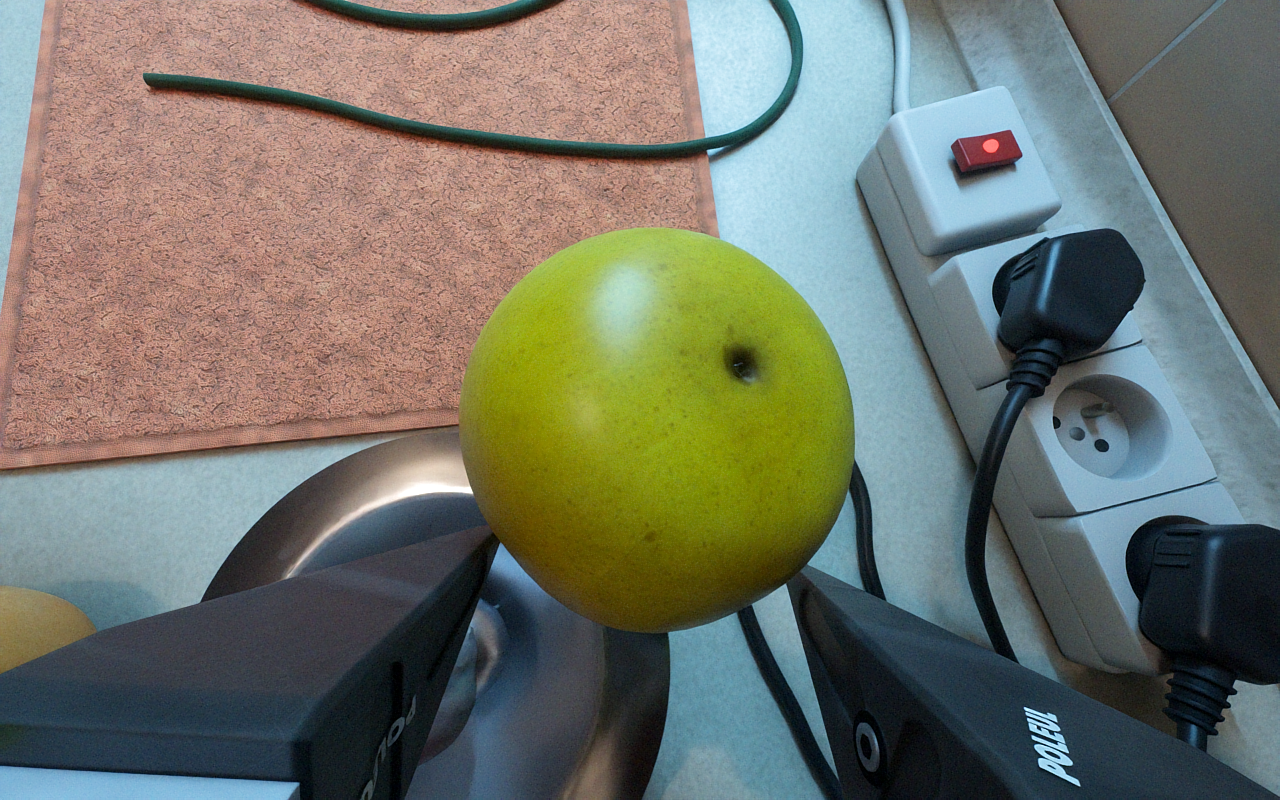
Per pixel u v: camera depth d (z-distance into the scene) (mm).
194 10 271
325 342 234
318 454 227
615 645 156
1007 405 177
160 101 260
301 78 264
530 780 155
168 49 266
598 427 57
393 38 270
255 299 238
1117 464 204
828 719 77
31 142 254
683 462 58
